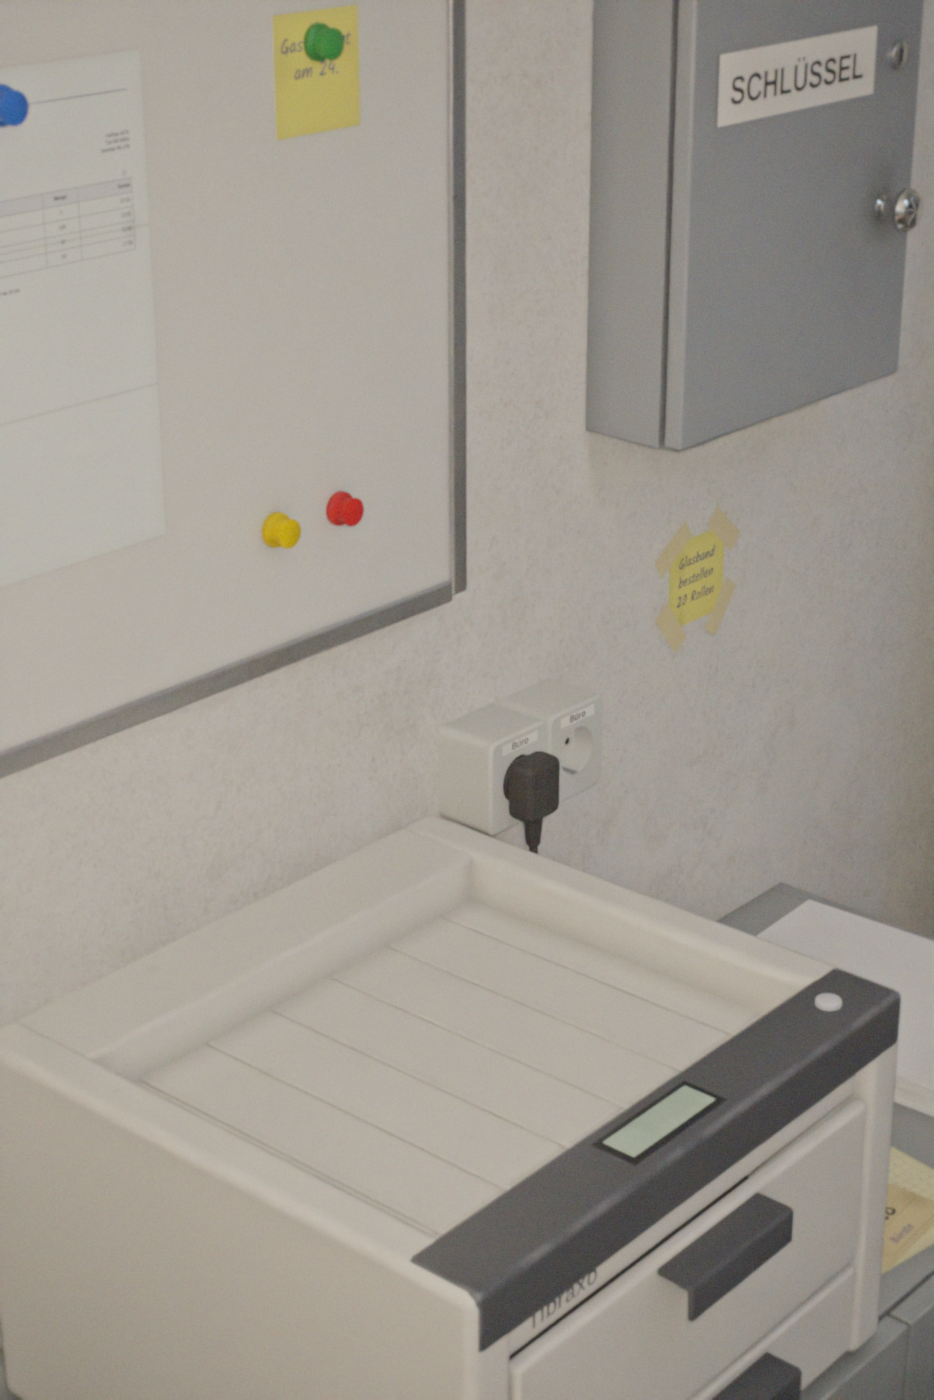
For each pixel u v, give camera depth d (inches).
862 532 86.46
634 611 77.09
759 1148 57.01
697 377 70.16
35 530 56.89
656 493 76.33
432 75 63.07
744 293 70.85
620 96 68.16
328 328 62.57
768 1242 55.27
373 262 63.20
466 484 68.14
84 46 54.39
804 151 71.28
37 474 56.50
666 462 76.30
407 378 65.36
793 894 87.40
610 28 67.71
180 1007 59.21
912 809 94.77
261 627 63.57
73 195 55.19
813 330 74.12
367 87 61.40
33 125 53.85
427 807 71.67
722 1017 61.23
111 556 58.94
